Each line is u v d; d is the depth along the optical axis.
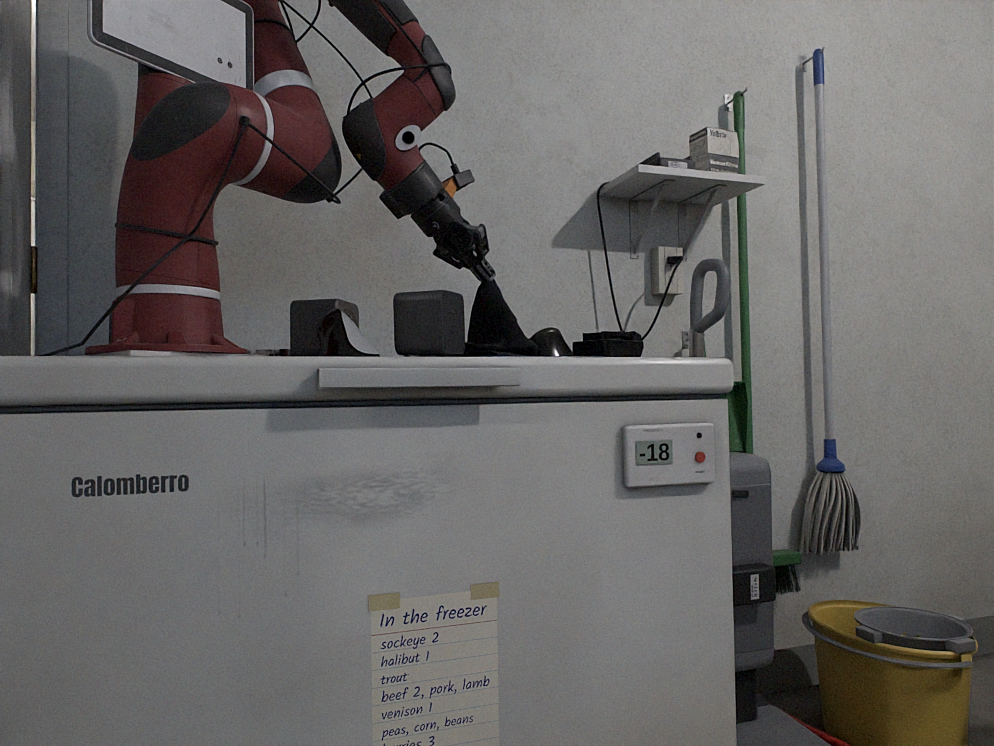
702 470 1.050
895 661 1.434
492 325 1.212
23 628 0.782
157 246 0.944
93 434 0.809
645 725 1.023
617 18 1.775
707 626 1.061
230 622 0.850
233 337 1.462
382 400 0.932
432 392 0.935
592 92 1.746
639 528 1.030
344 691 0.889
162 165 0.923
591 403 1.012
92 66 1.394
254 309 1.477
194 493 0.841
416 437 0.929
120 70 1.410
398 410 0.922
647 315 1.775
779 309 1.906
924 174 2.088
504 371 0.931
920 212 2.079
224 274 1.460
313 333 1.057
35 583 0.787
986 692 1.840
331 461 0.893
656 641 1.033
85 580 0.802
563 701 0.983
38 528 0.789
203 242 0.985
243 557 0.856
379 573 0.908
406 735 0.912
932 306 2.082
